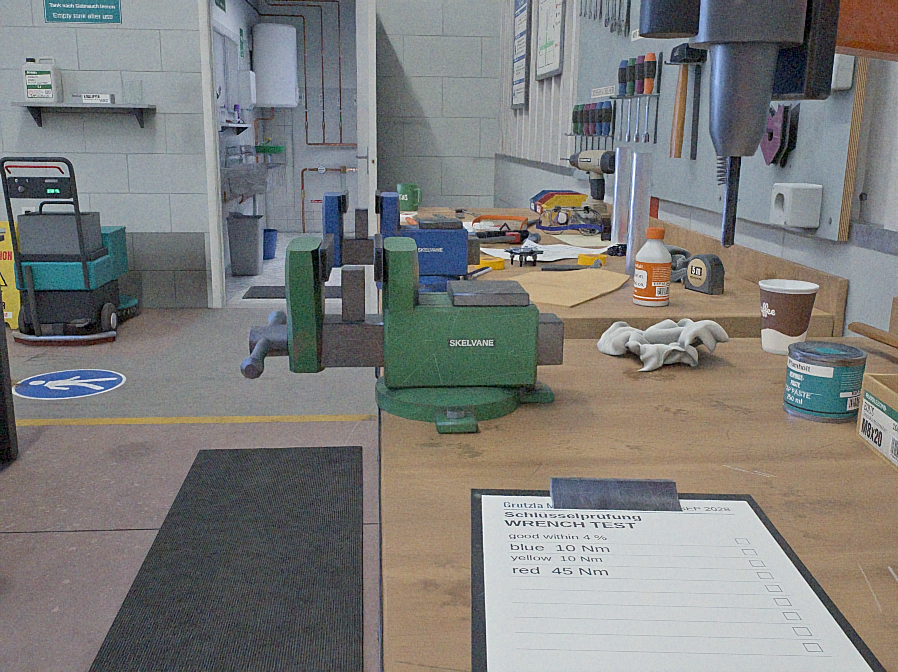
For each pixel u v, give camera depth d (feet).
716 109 1.707
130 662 6.312
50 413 11.794
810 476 2.457
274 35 28.095
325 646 6.534
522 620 1.690
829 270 4.853
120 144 17.900
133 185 18.108
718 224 6.426
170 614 6.940
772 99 1.809
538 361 3.027
